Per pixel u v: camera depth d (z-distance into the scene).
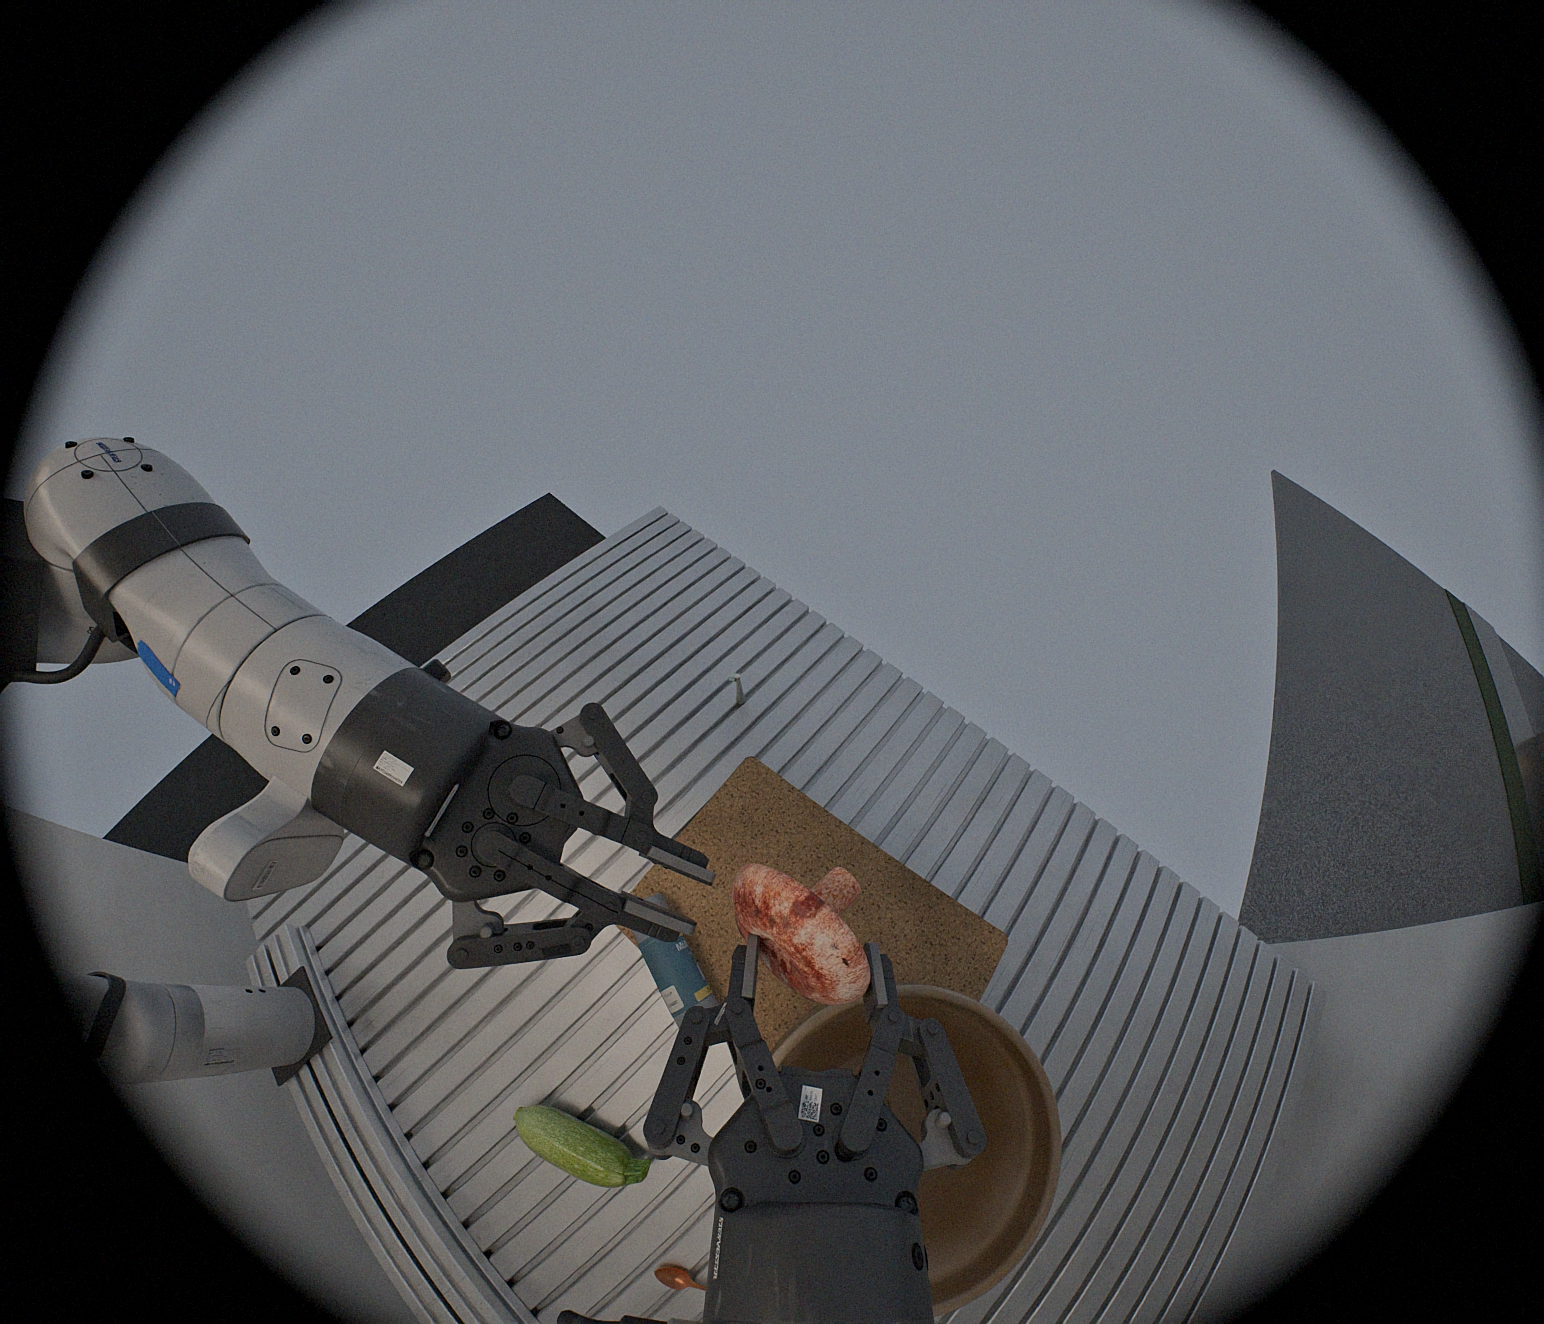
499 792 0.172
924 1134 0.138
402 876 0.485
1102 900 0.488
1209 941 0.446
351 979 0.405
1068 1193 0.313
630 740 0.611
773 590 0.789
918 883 0.507
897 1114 0.361
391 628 1.761
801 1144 0.127
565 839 0.181
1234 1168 0.290
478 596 1.869
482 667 0.674
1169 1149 0.317
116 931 0.330
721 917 0.484
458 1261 0.236
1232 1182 0.280
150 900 0.414
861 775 0.589
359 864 0.487
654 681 0.666
